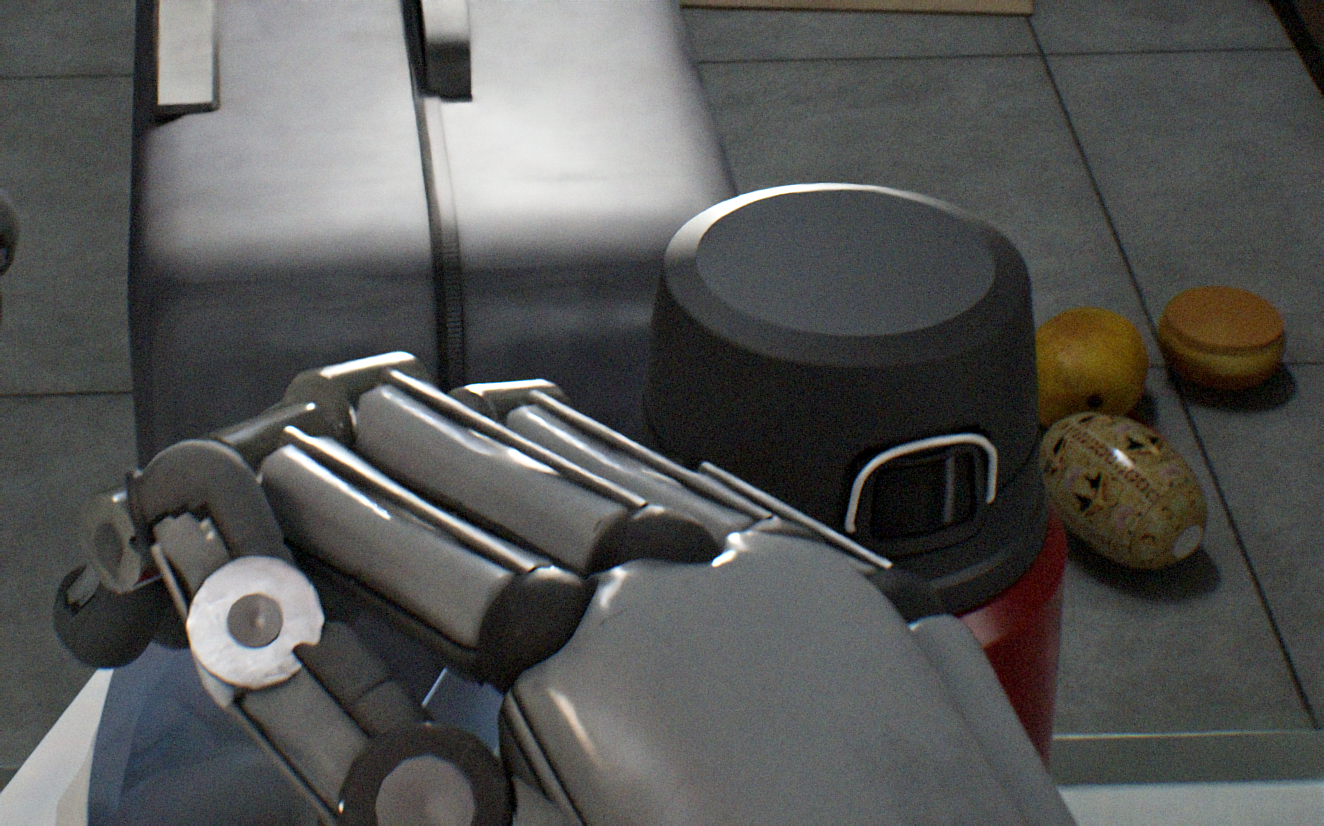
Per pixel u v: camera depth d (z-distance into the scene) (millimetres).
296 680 452
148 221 1542
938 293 545
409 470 493
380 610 464
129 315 1526
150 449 1536
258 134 1603
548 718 440
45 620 2532
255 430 486
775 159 3188
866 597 469
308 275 1510
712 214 571
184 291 1505
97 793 658
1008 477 549
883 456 531
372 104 1630
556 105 1628
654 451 523
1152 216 3083
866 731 449
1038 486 568
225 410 1517
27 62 3387
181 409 1517
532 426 511
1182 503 2530
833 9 3478
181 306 1503
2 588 2569
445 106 1628
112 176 3167
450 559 459
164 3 1726
